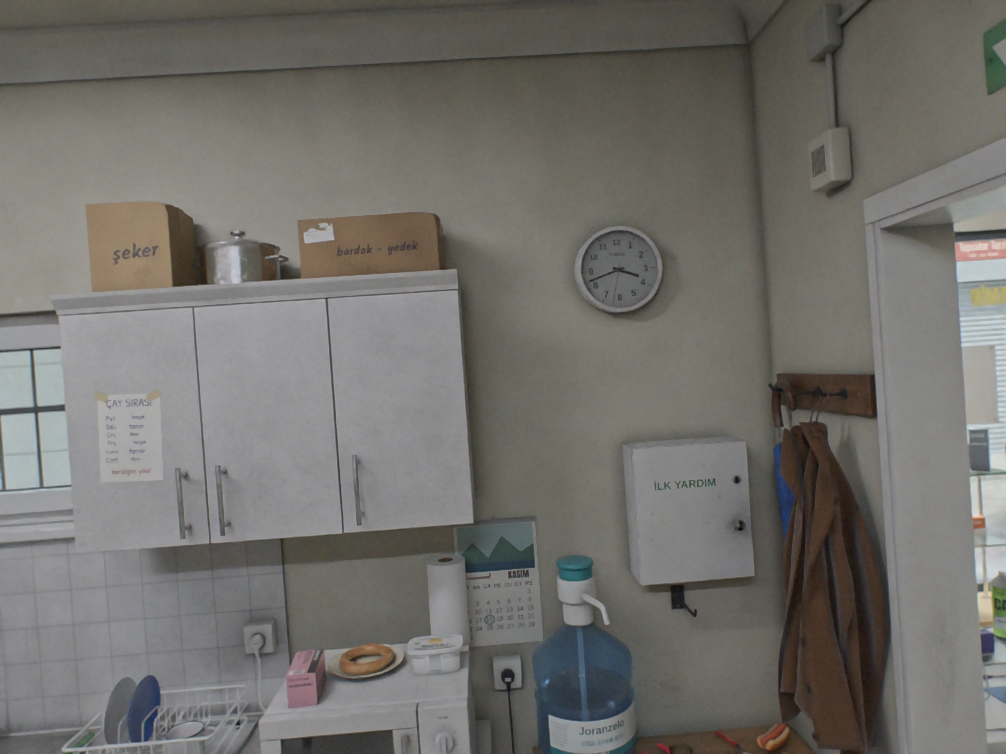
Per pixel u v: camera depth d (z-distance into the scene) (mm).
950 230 1393
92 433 1587
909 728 1404
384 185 1917
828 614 1483
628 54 1938
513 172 1929
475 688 1934
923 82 1235
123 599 1888
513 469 1934
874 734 1549
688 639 1955
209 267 1682
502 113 1927
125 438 1589
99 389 1587
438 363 1614
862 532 1473
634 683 1950
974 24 1104
